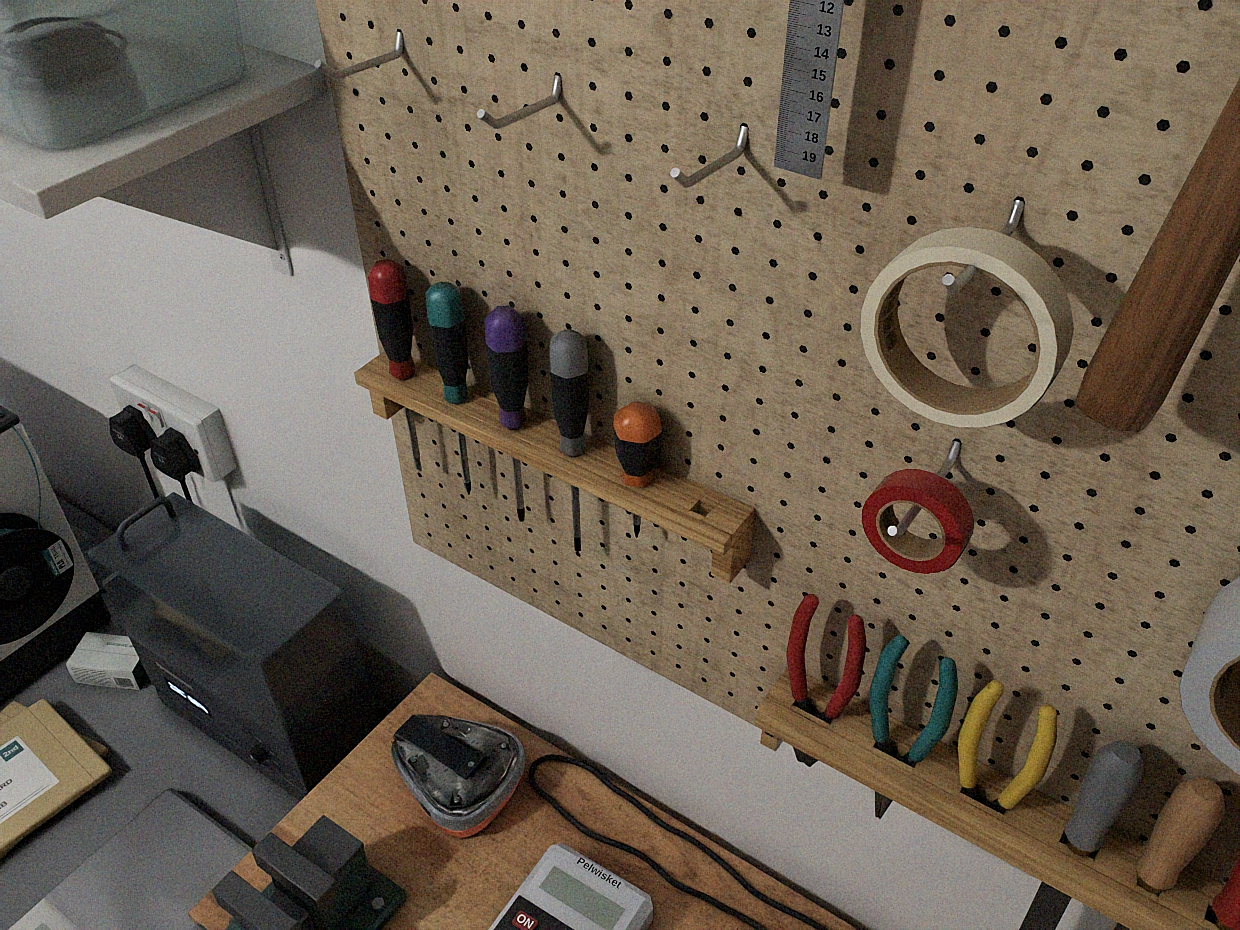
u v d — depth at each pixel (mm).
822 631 786
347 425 1051
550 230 721
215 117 730
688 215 648
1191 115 466
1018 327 565
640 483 765
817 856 992
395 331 830
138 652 1250
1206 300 449
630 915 957
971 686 730
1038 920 781
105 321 1230
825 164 577
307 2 764
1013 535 641
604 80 630
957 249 498
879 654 764
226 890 915
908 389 551
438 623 1170
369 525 1138
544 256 738
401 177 777
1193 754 654
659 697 998
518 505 876
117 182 688
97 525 1557
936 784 751
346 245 893
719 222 638
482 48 669
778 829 1005
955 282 474
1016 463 612
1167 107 469
